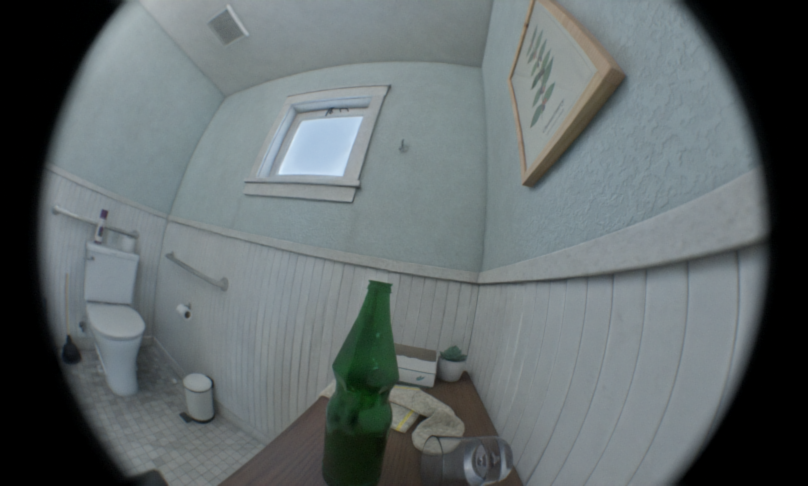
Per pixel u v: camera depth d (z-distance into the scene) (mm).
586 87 153
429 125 918
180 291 883
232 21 589
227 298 832
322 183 873
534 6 219
